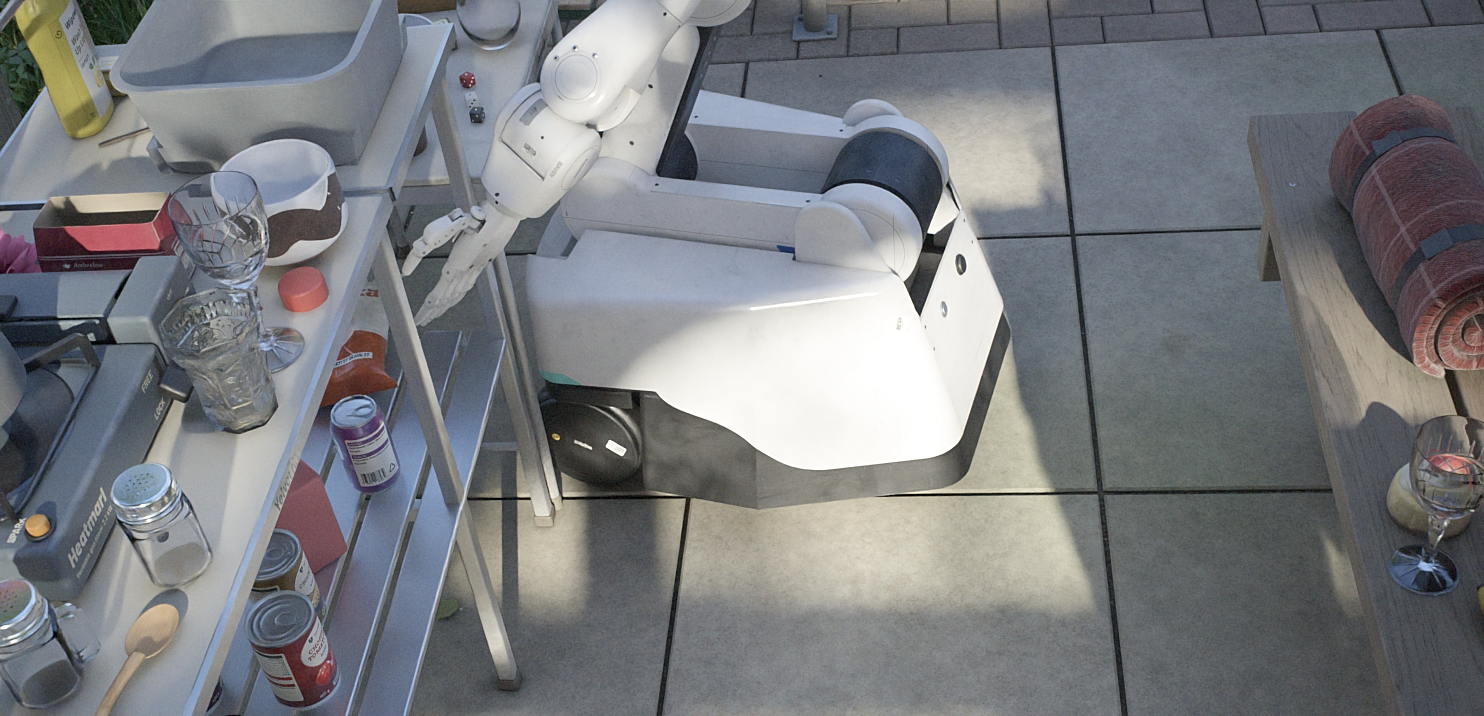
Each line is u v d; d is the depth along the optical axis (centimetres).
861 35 329.1
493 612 210.4
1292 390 243.4
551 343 224.0
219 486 138.1
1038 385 251.0
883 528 234.0
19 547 126.1
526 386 228.5
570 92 167.8
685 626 225.7
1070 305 263.2
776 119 231.3
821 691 215.0
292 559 178.1
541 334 223.6
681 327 217.9
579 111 167.8
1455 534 162.6
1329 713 203.0
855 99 312.9
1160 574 221.9
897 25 330.3
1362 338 184.3
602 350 222.9
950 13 330.9
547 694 220.3
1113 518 230.1
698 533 237.8
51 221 159.6
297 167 162.0
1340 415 176.3
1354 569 165.2
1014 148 295.4
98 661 125.7
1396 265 180.2
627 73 167.5
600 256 224.7
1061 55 314.9
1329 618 213.3
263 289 157.1
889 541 232.1
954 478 229.9
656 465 233.5
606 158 225.4
